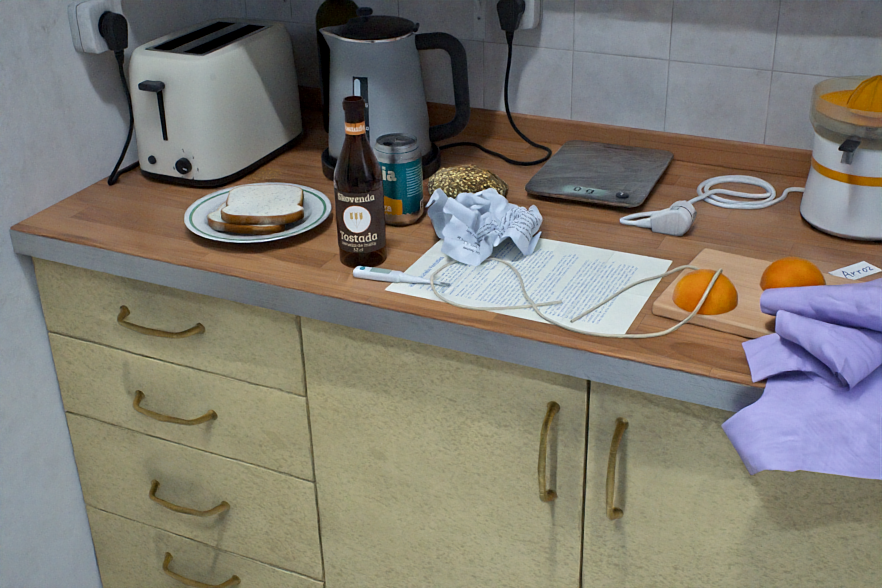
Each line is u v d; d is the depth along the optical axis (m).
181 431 1.622
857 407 1.109
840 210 1.425
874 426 1.097
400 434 1.435
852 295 1.132
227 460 1.605
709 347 1.218
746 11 1.582
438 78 1.843
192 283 1.443
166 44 1.668
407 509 1.489
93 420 1.701
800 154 1.622
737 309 1.258
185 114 1.604
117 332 1.589
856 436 1.098
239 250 1.467
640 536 1.336
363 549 1.561
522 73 1.774
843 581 1.239
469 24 1.777
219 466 1.619
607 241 1.462
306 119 1.926
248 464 1.591
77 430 1.729
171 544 1.750
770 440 1.102
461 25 1.784
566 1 1.691
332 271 1.405
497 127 1.819
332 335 1.412
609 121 1.744
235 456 1.594
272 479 1.580
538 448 1.346
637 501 1.316
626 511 1.329
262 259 1.441
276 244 1.480
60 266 1.581
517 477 1.380
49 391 1.693
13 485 1.660
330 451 1.505
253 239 1.450
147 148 1.662
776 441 1.099
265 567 1.673
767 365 1.153
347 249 1.400
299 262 1.430
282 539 1.628
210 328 1.503
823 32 1.549
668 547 1.325
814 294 1.160
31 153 1.573
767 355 1.161
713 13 1.603
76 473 1.783
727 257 1.376
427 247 1.460
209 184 1.649
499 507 1.415
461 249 1.404
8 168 1.540
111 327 1.590
